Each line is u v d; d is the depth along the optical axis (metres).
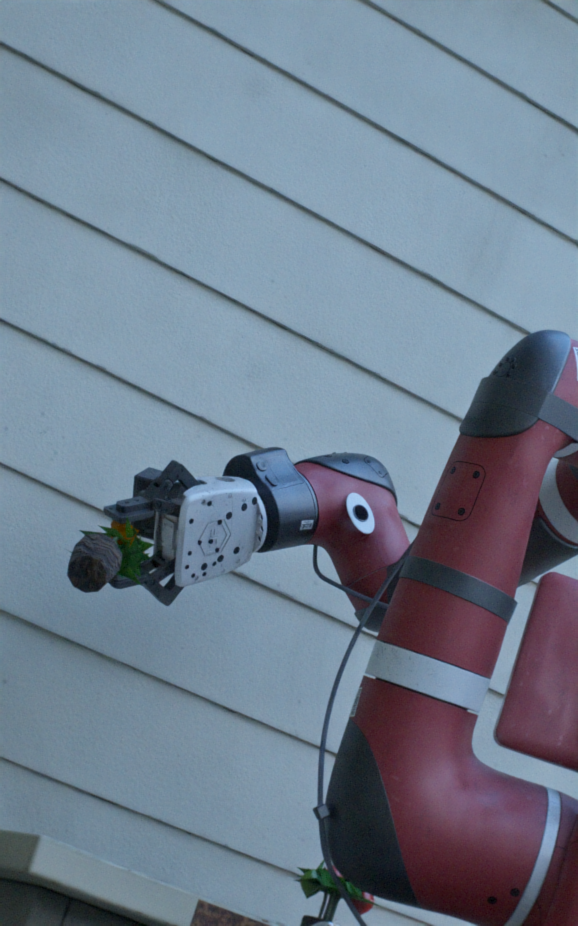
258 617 2.304
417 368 2.453
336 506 2.047
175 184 2.327
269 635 2.307
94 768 2.174
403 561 1.862
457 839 1.627
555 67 2.630
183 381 2.294
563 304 2.579
